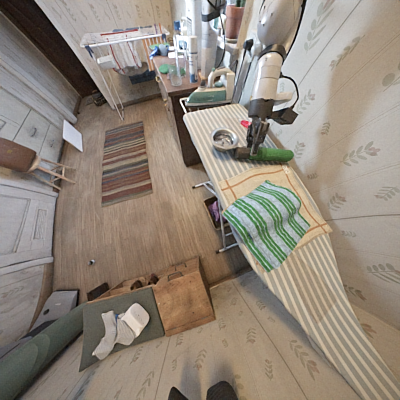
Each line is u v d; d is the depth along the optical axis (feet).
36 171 3.446
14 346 1.933
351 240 1.019
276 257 0.898
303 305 0.794
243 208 0.937
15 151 2.616
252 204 0.933
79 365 1.580
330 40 0.755
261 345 1.111
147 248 3.452
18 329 2.307
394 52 0.599
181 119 2.531
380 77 0.636
